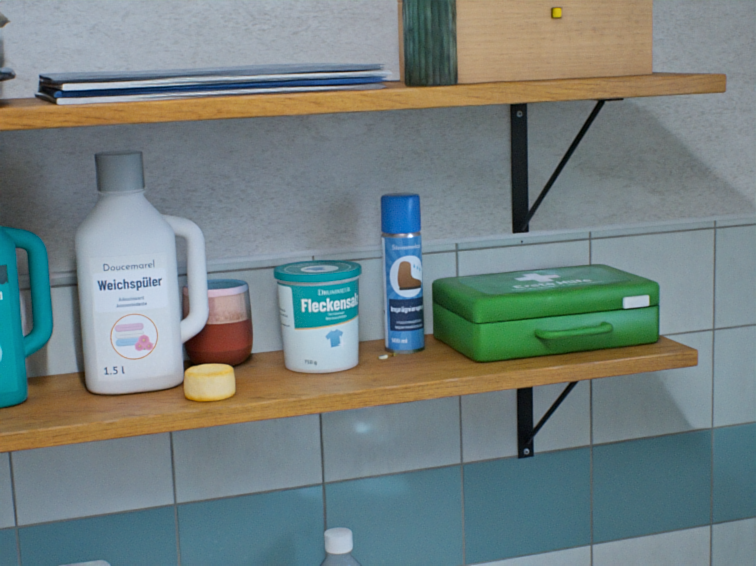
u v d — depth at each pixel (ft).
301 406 4.817
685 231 6.116
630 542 6.304
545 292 5.256
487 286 5.419
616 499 6.238
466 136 5.709
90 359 4.914
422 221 5.711
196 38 5.274
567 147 5.870
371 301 5.678
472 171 5.746
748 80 6.104
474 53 4.826
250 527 5.677
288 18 5.377
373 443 5.793
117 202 4.844
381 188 5.627
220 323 5.182
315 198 5.542
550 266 5.921
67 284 5.261
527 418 5.998
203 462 5.561
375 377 5.057
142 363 4.920
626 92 4.823
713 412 6.333
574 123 5.861
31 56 5.086
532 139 5.810
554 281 5.476
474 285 5.451
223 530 5.641
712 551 6.464
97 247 4.813
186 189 5.363
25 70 5.088
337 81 4.578
